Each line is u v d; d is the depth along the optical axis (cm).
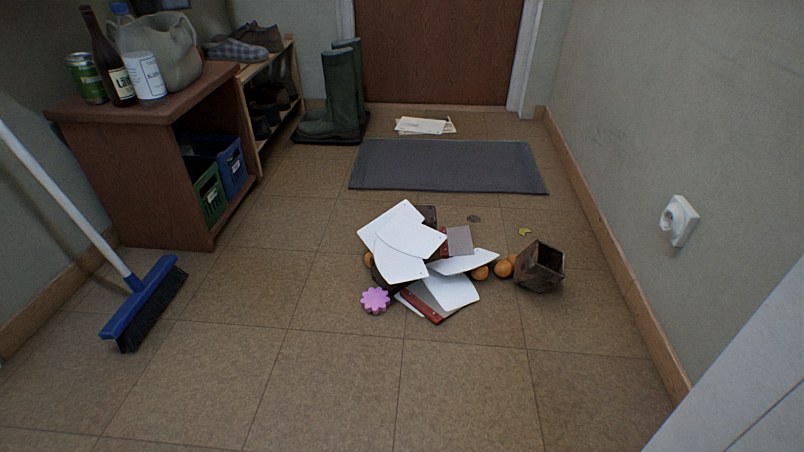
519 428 84.2
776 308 41.7
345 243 131.4
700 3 88.4
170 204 117.7
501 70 207.7
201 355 98.8
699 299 82.9
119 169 111.9
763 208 68.6
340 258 125.7
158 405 89.0
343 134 188.7
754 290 69.4
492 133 194.4
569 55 173.1
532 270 106.8
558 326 104.5
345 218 142.0
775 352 42.1
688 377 85.0
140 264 124.6
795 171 63.1
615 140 124.8
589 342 100.6
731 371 47.3
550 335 102.3
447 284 115.5
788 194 64.1
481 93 215.9
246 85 206.8
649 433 83.2
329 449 81.3
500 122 204.3
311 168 169.8
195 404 89.0
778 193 65.9
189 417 86.8
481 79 211.5
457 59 206.7
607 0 137.4
